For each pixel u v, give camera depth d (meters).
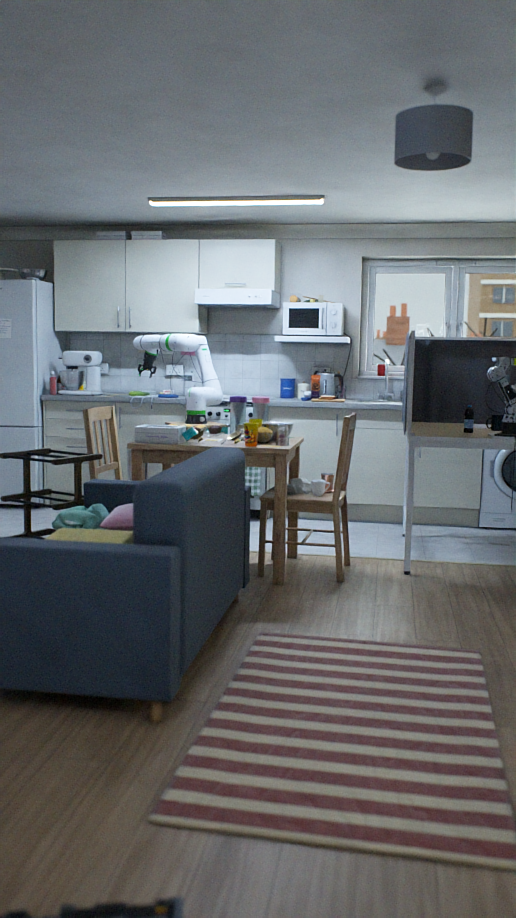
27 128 3.802
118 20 2.562
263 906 1.793
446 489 5.914
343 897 1.828
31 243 6.774
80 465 4.179
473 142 3.903
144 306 6.356
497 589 4.345
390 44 2.716
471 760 2.450
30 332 6.161
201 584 2.995
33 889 1.836
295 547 4.932
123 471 6.287
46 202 5.632
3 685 2.708
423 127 3.023
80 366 6.823
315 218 6.072
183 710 2.783
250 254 6.179
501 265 6.370
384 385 6.444
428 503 5.946
